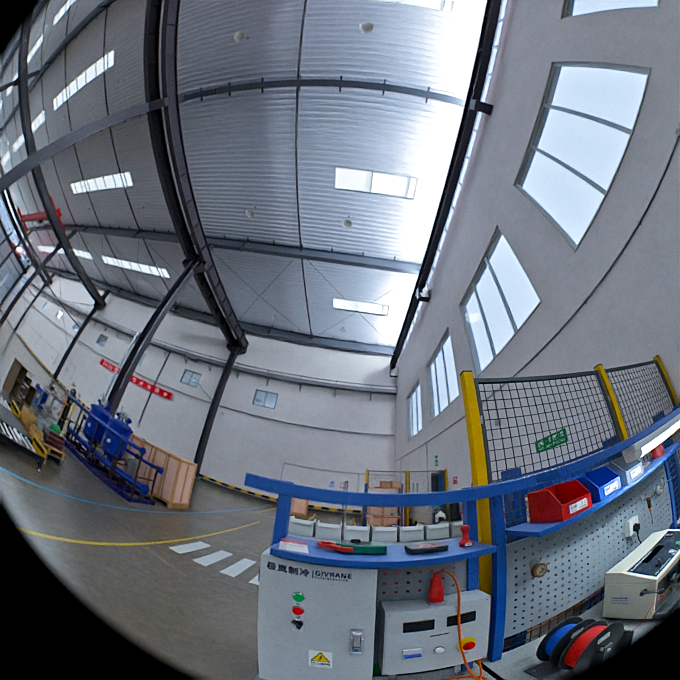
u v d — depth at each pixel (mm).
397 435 12297
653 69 880
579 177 2609
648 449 377
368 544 424
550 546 417
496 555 431
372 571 336
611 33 1178
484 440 883
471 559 430
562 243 2972
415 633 182
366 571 335
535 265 3611
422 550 401
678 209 1121
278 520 491
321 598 251
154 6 2282
